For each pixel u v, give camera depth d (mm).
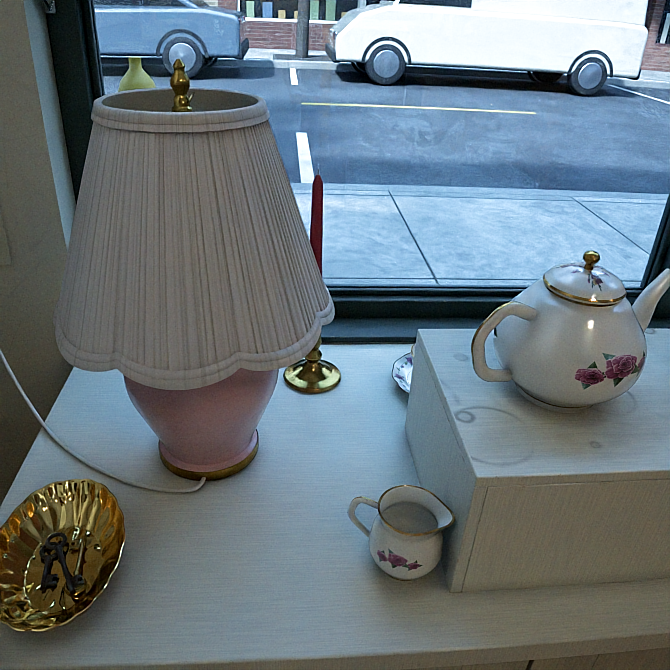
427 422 679
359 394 875
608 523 553
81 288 537
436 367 653
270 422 810
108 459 731
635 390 631
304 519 663
